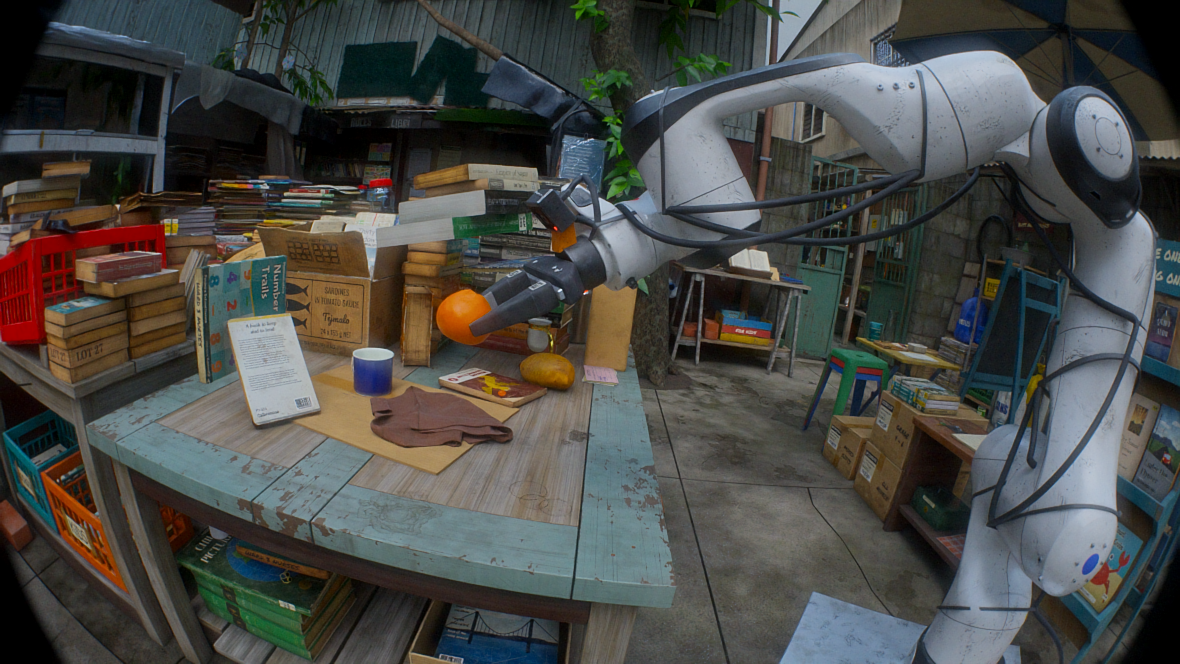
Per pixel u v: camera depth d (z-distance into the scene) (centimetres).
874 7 604.0
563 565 50.6
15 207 48.2
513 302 48.1
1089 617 53.9
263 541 54.3
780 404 305.5
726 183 45.2
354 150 414.0
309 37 388.3
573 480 70.1
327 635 76.1
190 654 62.9
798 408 300.9
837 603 66.7
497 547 52.1
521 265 91.1
